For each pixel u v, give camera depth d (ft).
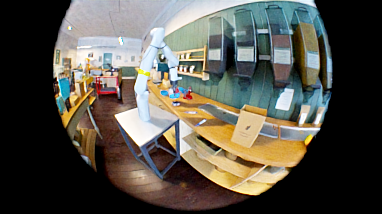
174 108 2.507
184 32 4.815
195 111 2.424
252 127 0.946
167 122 1.980
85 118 2.009
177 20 5.733
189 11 4.674
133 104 7.153
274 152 0.496
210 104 2.896
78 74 4.150
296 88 1.085
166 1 6.508
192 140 2.477
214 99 3.294
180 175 1.614
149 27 12.452
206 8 3.644
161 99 3.109
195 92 4.125
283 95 1.410
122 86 11.911
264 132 1.139
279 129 1.003
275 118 1.484
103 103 5.235
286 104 1.283
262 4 1.616
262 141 0.916
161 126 1.772
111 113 4.480
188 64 4.519
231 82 2.776
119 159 1.328
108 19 6.837
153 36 1.777
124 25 10.327
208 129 1.604
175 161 2.160
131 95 9.213
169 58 2.382
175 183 1.141
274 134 0.934
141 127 1.549
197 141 2.271
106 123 3.166
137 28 12.628
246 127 1.023
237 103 2.563
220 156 1.671
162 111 2.510
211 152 1.780
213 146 2.081
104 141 1.746
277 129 1.016
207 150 1.921
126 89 10.937
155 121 1.926
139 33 15.316
